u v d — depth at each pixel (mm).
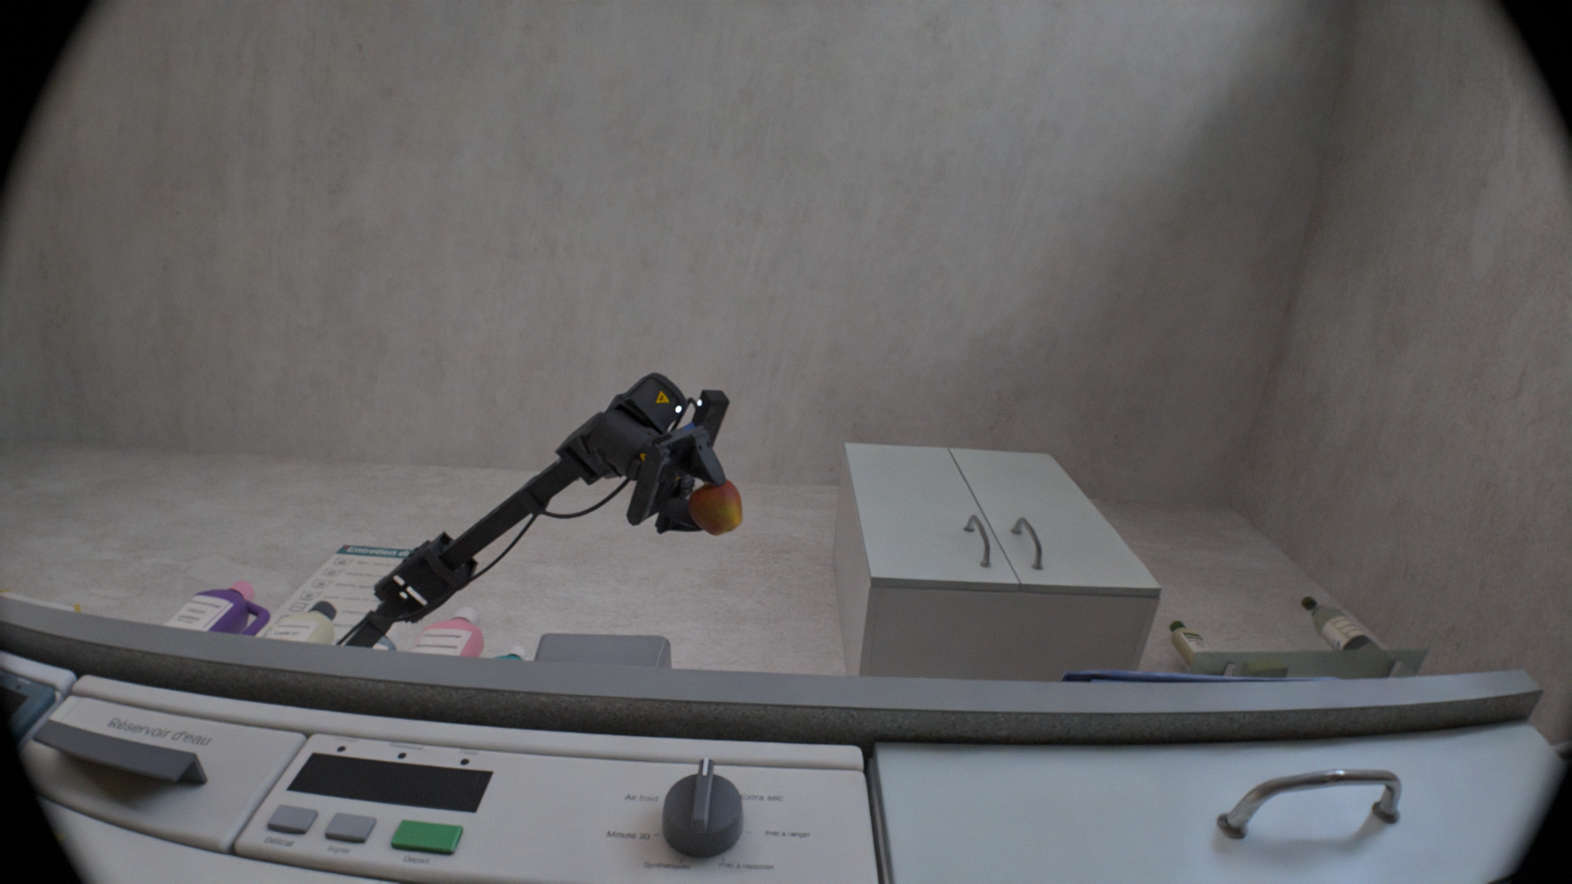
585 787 441
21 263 1950
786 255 2014
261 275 2006
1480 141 1362
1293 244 2007
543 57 1807
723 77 1836
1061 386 2172
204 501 1922
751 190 1946
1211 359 2143
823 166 1925
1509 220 1301
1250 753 508
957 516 1430
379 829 395
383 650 520
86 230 1927
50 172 1847
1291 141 1895
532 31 1781
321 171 1899
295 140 1864
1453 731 523
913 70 1834
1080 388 2176
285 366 2115
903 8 1775
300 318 2059
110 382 2121
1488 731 519
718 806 412
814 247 2007
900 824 444
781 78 1839
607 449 821
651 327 2089
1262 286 2056
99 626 501
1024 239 2004
